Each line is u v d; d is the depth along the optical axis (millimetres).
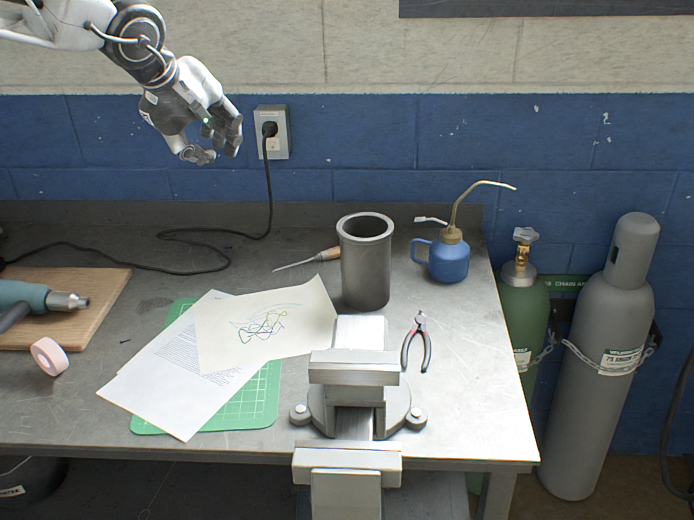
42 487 1495
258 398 986
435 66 1242
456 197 1413
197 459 958
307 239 1421
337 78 1269
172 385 1014
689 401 1747
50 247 1416
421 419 924
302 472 667
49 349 1011
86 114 1349
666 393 1734
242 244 1408
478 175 1377
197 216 1476
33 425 951
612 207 1404
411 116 1307
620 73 1228
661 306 1558
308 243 1406
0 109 1354
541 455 1772
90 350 1100
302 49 1239
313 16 1200
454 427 929
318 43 1230
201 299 1221
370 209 1436
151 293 1249
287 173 1403
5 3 1221
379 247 1101
